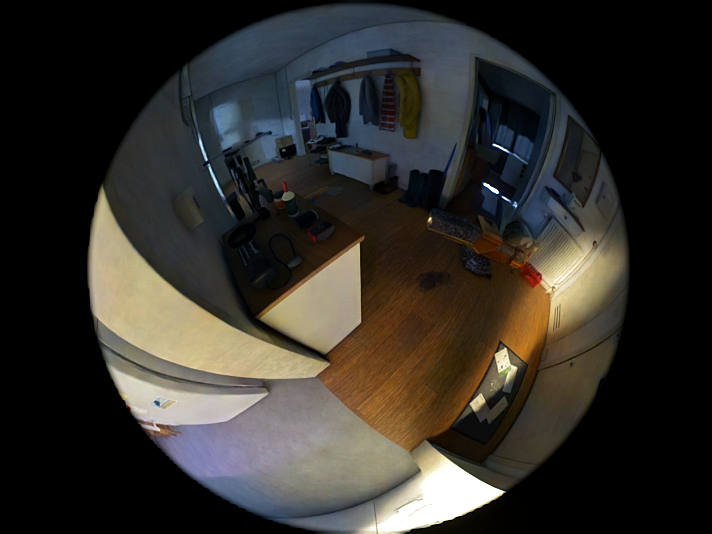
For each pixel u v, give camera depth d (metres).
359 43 0.571
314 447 0.577
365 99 1.314
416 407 0.746
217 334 0.177
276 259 0.401
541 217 0.888
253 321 0.342
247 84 1.334
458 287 1.231
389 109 1.288
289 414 0.715
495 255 1.140
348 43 0.598
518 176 2.471
